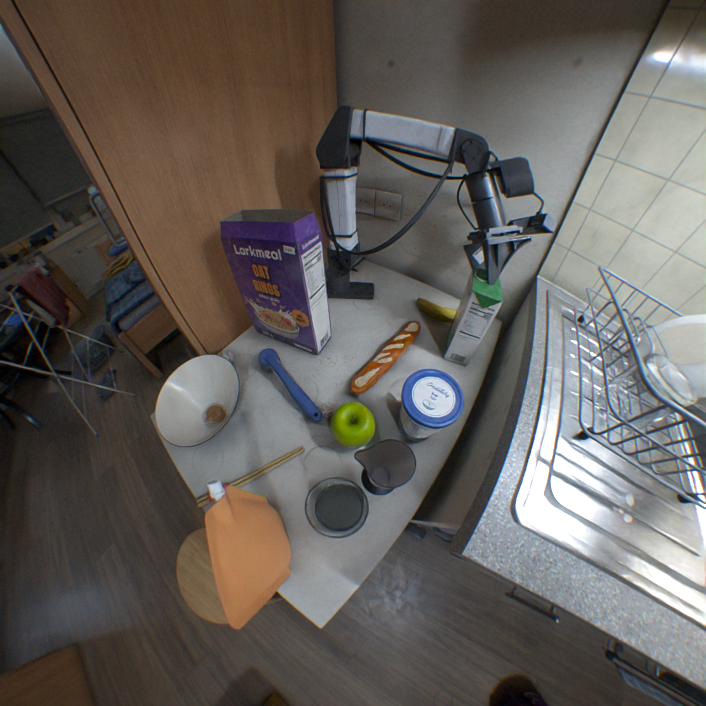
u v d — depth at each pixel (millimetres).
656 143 127
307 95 333
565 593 98
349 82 352
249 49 196
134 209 241
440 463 351
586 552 112
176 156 245
